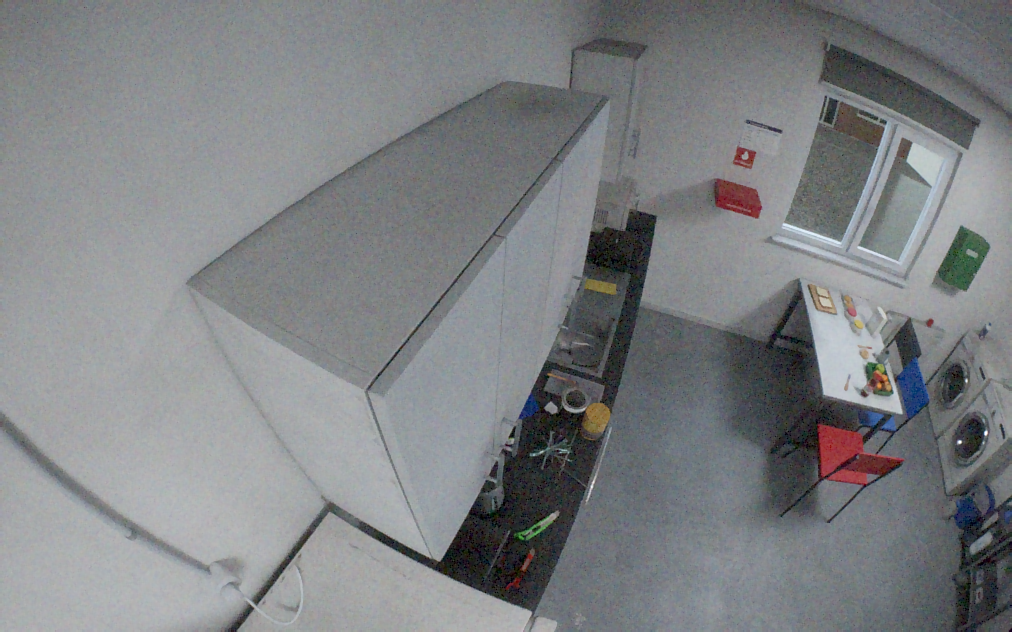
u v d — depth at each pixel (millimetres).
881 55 1542
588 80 1957
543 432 1605
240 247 515
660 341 3158
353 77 654
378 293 445
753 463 2178
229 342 479
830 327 2168
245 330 415
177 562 440
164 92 362
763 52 2006
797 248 2498
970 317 1765
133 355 395
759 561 1613
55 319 287
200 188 451
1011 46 238
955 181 1532
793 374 2739
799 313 2776
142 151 359
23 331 247
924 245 1894
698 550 1772
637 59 1798
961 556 843
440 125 884
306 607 636
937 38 692
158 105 361
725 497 2021
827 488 1872
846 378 1809
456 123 894
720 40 2111
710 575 1625
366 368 362
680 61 2318
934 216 1785
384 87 738
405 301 435
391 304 431
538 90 1149
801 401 2513
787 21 1811
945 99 1331
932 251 1860
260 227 565
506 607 669
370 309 425
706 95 2355
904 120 1639
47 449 267
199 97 409
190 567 467
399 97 791
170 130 386
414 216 574
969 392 1536
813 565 1465
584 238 1305
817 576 1393
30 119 219
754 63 2076
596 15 2255
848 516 1644
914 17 638
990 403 1222
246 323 402
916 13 582
